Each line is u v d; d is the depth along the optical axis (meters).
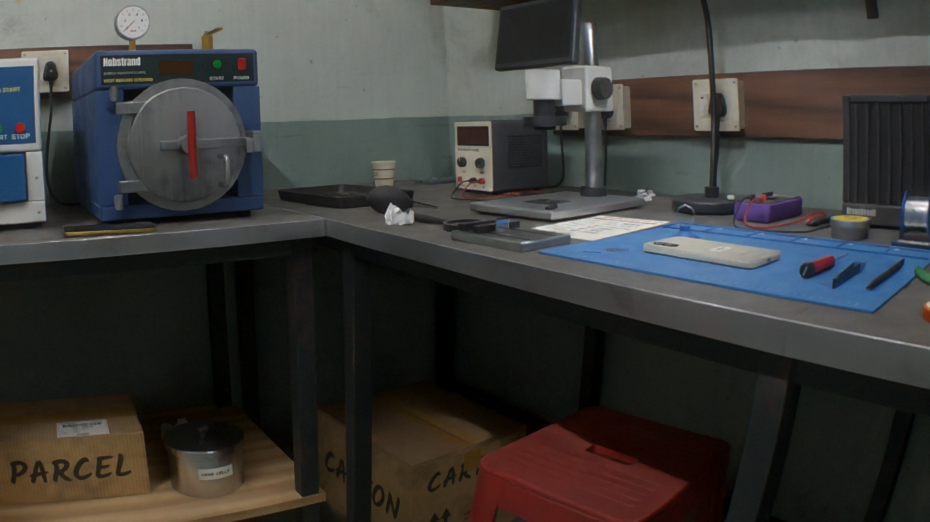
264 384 1.849
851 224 0.673
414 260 0.967
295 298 1.234
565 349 1.605
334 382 1.927
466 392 1.910
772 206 0.863
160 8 1.703
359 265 1.201
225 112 1.225
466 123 1.521
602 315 0.676
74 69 1.620
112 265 1.116
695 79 1.200
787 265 0.596
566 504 0.794
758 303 0.495
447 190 1.616
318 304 1.897
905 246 0.590
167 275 1.740
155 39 1.703
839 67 0.896
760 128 1.062
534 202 1.150
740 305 0.499
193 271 1.765
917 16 0.727
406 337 2.007
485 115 1.868
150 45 1.685
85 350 1.669
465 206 1.301
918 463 0.694
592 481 0.831
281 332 1.860
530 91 1.134
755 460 0.476
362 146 1.924
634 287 0.605
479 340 1.935
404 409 1.629
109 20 1.658
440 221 1.074
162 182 1.189
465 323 1.997
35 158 1.191
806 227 0.801
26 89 1.179
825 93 0.920
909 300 0.412
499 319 1.849
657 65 1.305
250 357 1.775
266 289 1.839
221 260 1.184
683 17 1.224
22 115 1.179
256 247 1.206
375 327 1.966
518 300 0.806
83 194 1.413
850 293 0.461
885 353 0.346
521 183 1.478
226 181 1.187
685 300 0.543
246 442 1.526
